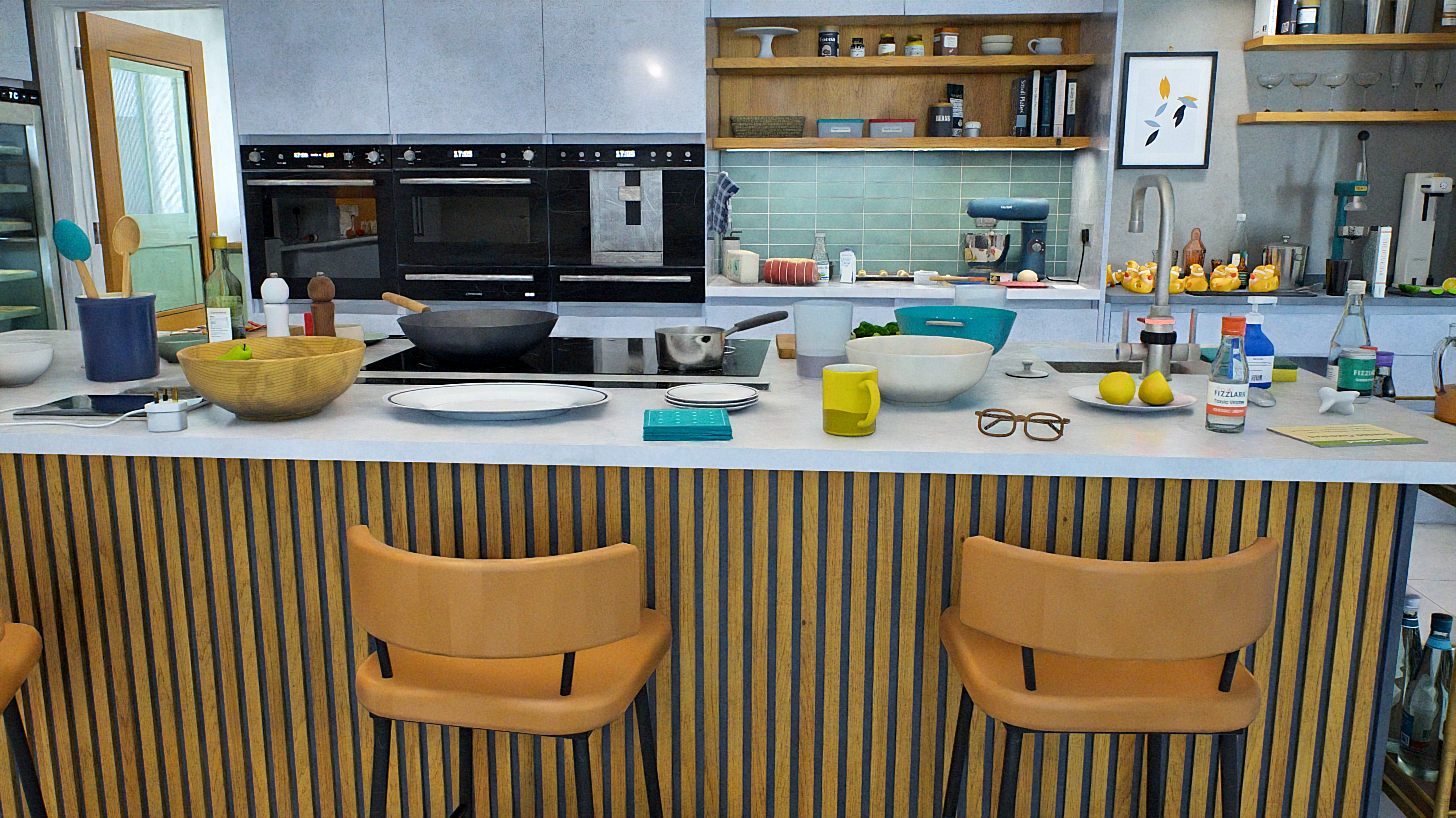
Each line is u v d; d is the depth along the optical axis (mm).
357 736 2048
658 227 4384
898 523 1884
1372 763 1881
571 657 1387
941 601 1903
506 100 4183
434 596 1352
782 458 1559
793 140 4412
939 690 1934
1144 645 1344
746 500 1899
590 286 4289
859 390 1614
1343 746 1891
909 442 1596
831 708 1944
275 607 2002
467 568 1338
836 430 1632
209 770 2074
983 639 1574
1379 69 4456
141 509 1986
